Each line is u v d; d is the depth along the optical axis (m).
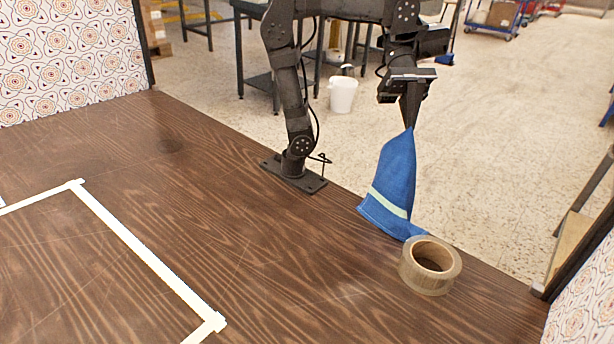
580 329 0.429
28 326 0.541
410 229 0.757
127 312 0.570
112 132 1.038
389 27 0.700
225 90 3.227
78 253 0.662
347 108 2.956
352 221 0.781
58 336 0.531
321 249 0.707
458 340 0.564
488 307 0.618
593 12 8.598
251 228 0.744
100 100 1.203
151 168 0.900
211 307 0.586
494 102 3.378
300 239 0.726
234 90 3.239
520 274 1.637
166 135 1.042
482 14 5.607
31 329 0.537
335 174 2.220
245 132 2.598
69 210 0.756
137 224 0.734
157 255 0.669
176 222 0.745
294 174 0.879
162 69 3.577
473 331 0.578
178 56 3.947
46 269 0.628
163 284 0.617
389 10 0.663
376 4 0.656
